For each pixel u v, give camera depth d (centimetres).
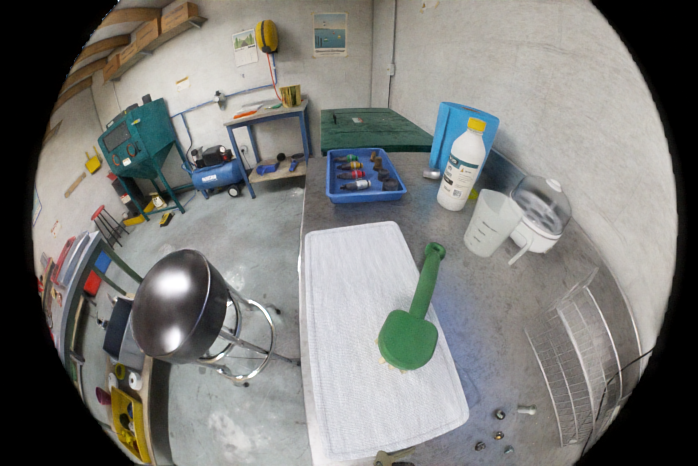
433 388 15.9
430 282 22.4
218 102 147.0
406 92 101.4
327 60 146.5
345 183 45.5
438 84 68.2
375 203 40.5
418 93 87.8
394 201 41.1
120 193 132.0
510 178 42.6
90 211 87.7
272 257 136.5
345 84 168.4
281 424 58.4
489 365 16.9
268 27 91.7
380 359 17.0
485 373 16.2
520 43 23.5
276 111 132.3
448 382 16.1
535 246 26.7
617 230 13.2
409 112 104.3
